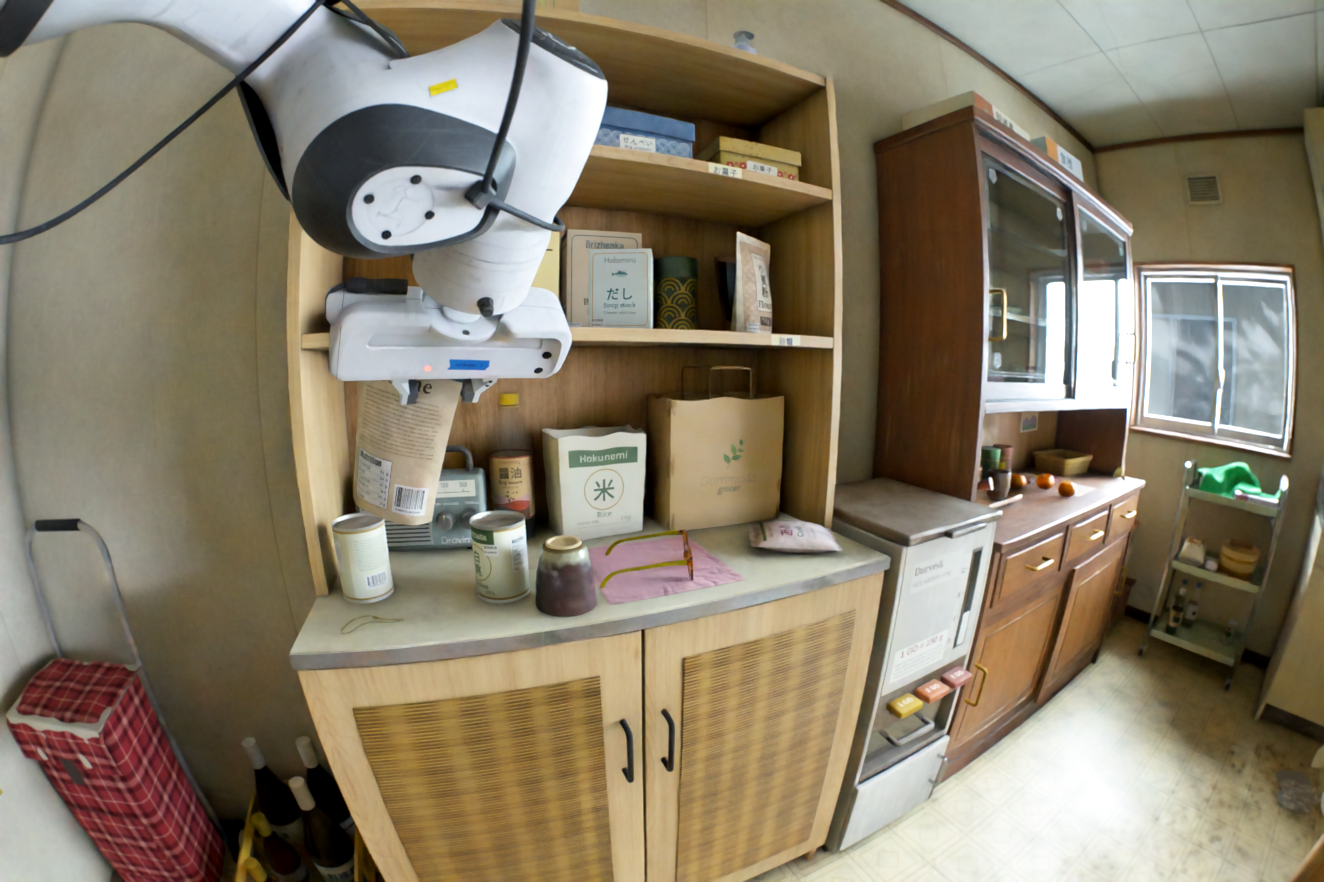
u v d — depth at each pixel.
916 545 0.825
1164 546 1.653
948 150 0.979
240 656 0.789
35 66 0.294
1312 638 0.620
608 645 0.632
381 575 0.630
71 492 0.593
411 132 0.181
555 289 0.745
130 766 0.450
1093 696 1.335
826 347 0.882
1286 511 1.016
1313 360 0.856
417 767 0.549
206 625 0.754
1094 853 0.701
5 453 0.471
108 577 0.583
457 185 0.213
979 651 1.072
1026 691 1.279
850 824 0.906
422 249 0.230
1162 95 1.073
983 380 0.993
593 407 1.005
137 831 0.412
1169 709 1.098
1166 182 1.439
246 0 0.137
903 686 0.897
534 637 0.581
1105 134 1.586
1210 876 0.393
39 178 0.431
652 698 0.671
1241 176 1.026
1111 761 0.997
